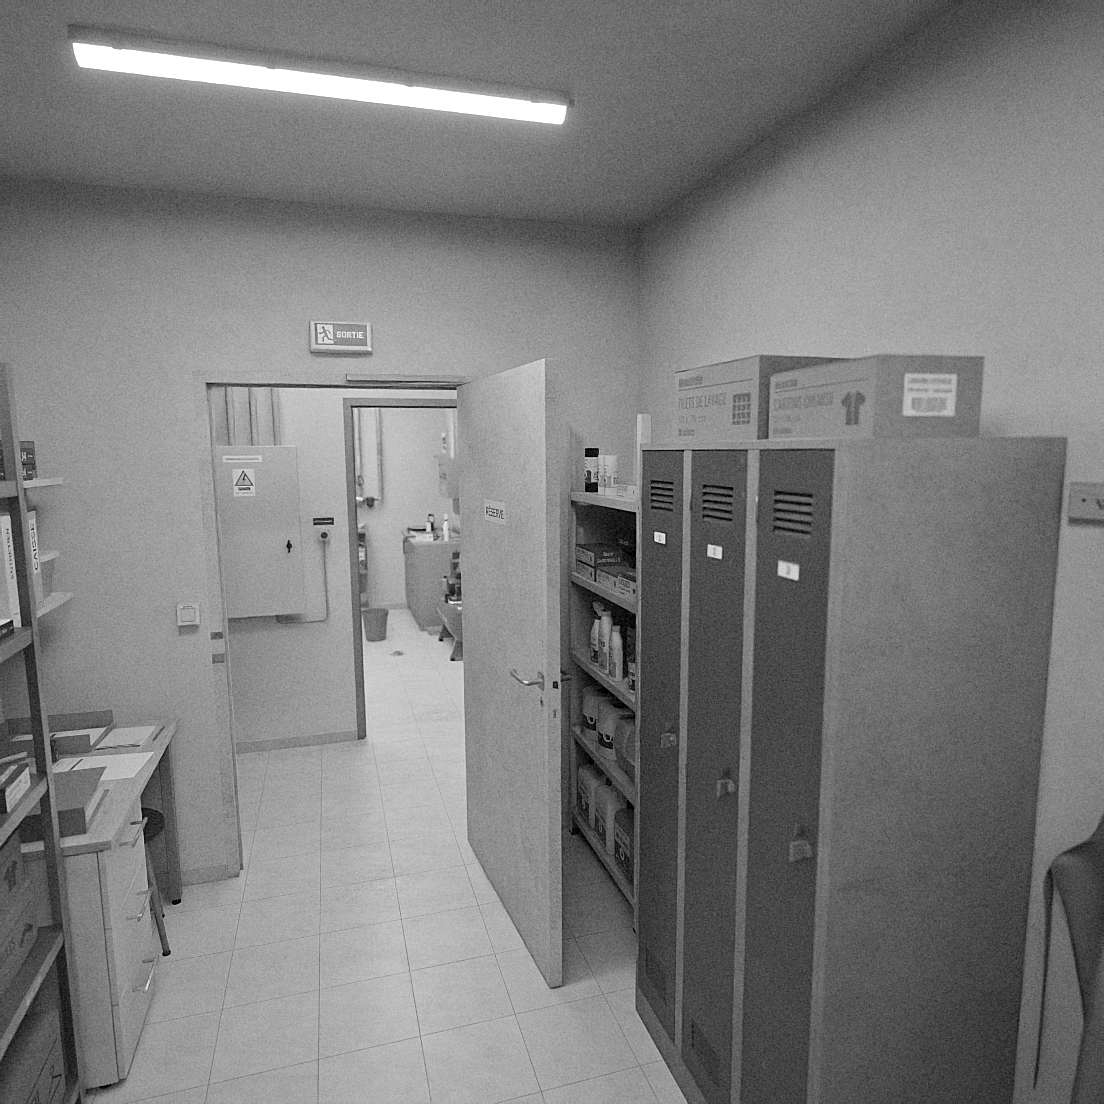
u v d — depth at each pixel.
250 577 4.172
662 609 2.047
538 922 2.538
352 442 4.430
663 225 3.062
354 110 2.120
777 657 1.525
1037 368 1.493
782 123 2.230
